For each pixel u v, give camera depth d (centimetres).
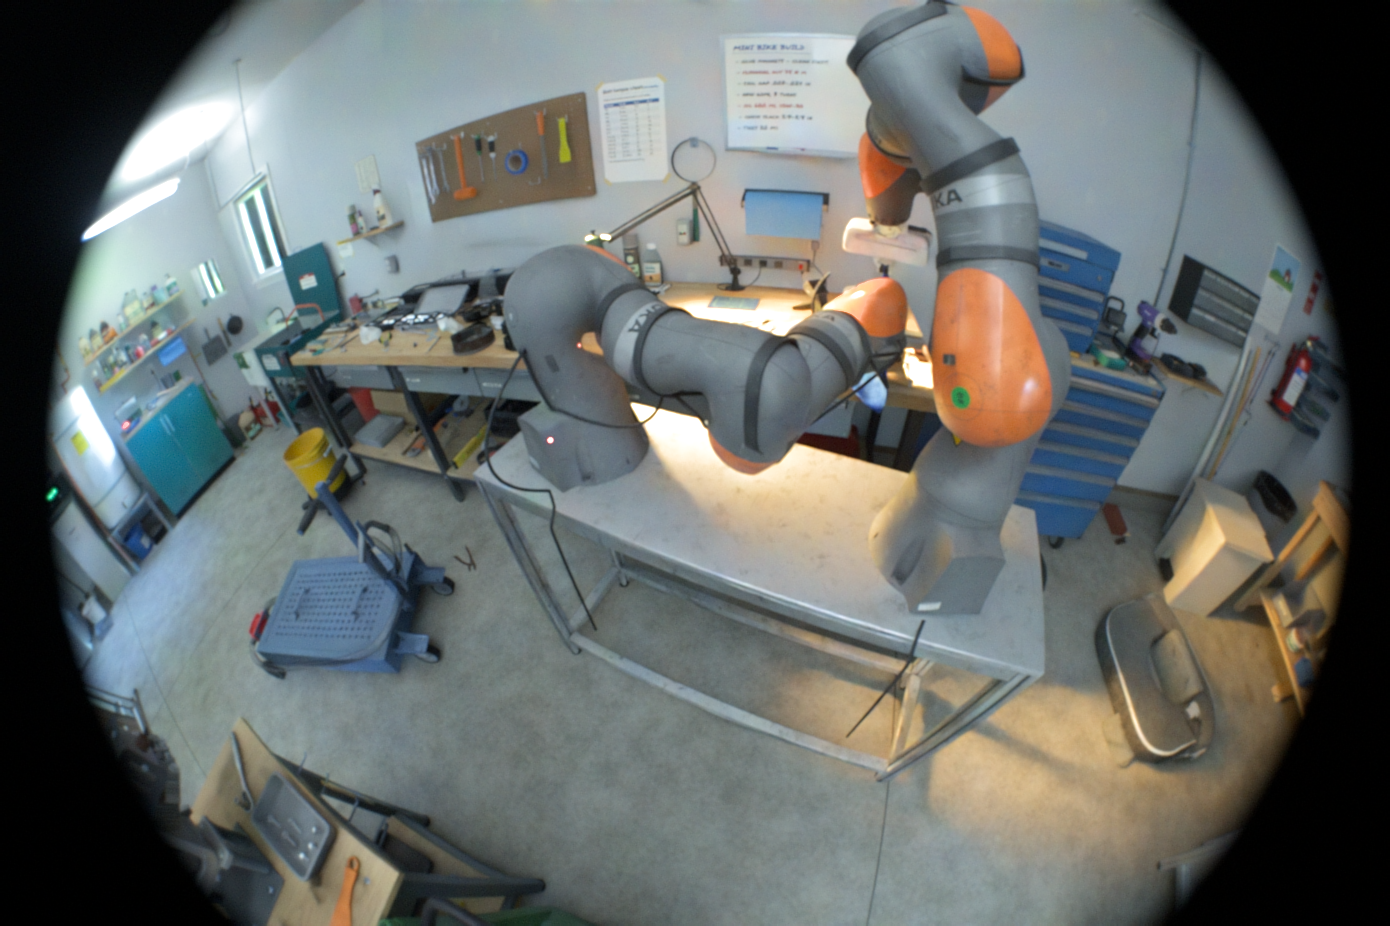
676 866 94.0
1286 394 88.0
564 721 130.0
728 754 121.0
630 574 162.2
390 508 210.7
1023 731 110.8
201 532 193.2
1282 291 72.9
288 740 107.0
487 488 93.7
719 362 53.9
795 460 91.5
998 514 53.9
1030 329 37.5
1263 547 87.3
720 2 102.6
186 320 209.9
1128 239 108.1
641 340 60.1
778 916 80.3
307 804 39.2
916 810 99.4
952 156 36.0
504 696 135.9
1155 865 53.3
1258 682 80.1
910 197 72.6
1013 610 59.9
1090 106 84.0
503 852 93.7
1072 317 112.2
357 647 128.0
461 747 119.6
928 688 130.6
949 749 112.5
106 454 128.6
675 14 108.5
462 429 225.5
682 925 79.6
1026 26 75.1
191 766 79.2
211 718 101.3
